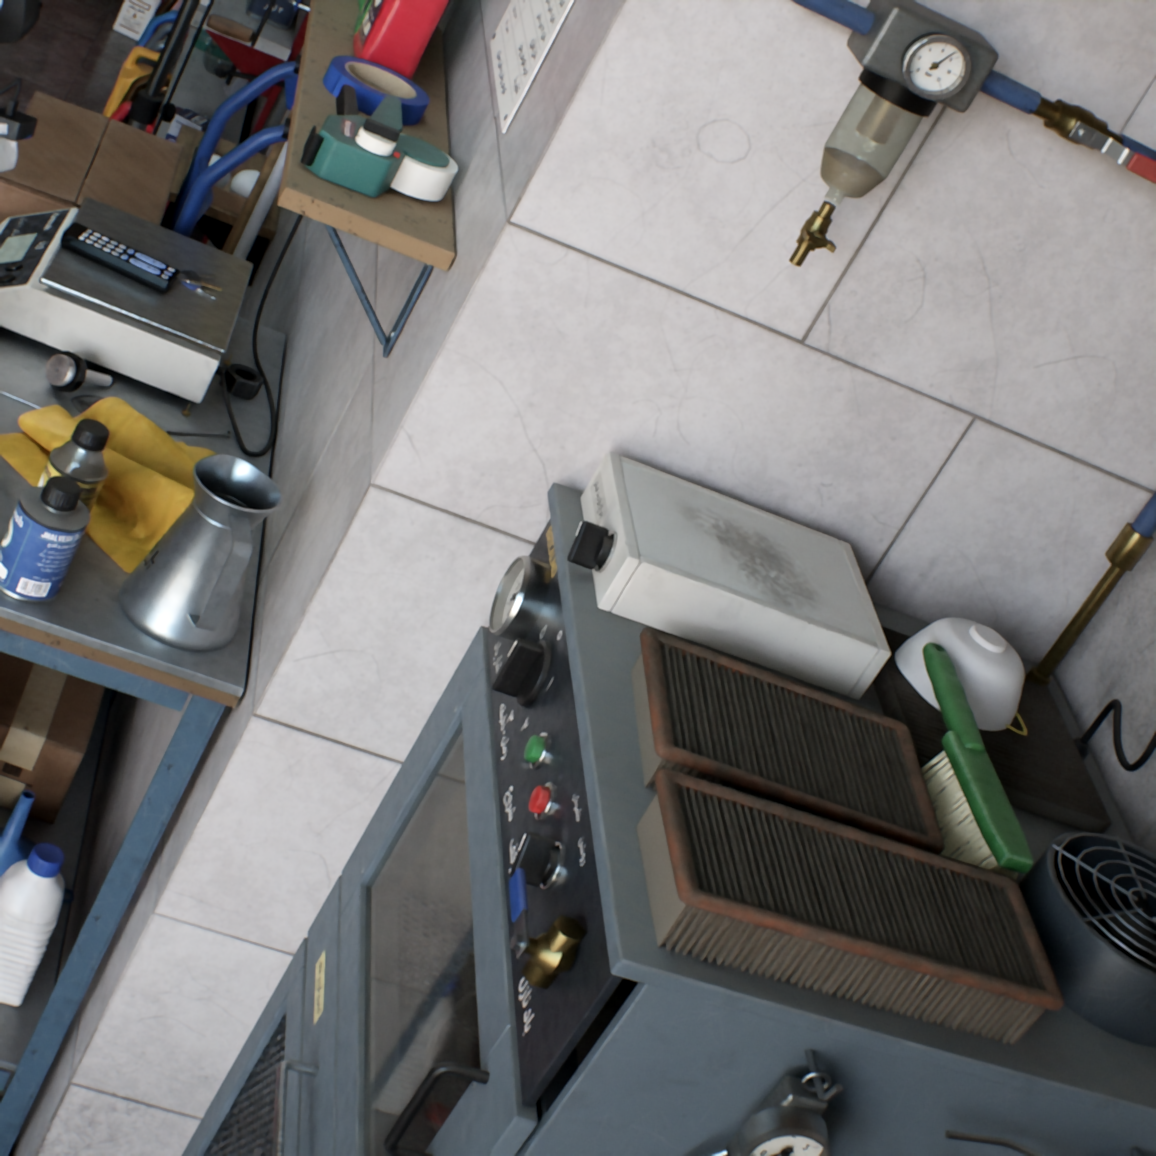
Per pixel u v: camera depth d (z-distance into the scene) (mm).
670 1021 1330
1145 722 1838
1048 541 1945
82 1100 2253
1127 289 1805
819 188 1731
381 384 1986
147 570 2049
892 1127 1406
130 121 4007
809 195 1734
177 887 2092
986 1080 1387
